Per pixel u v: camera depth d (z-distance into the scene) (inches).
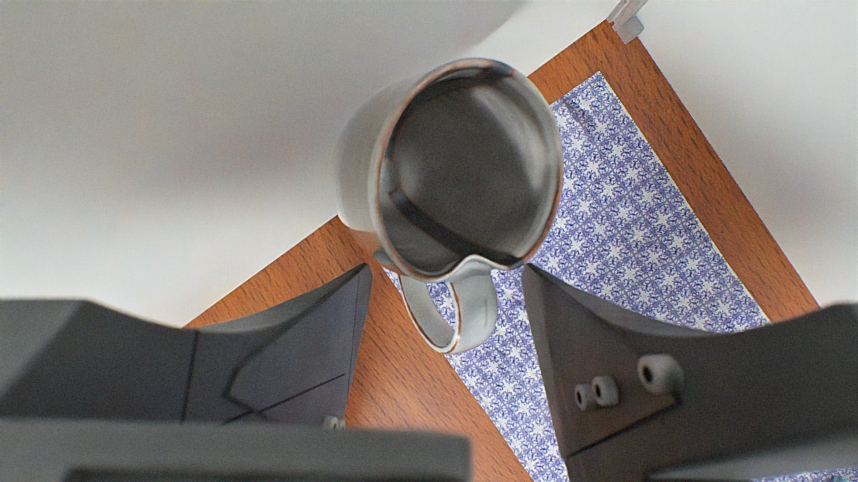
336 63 6.32
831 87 11.19
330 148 9.55
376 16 5.86
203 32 4.14
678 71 15.74
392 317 17.52
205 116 5.41
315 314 3.59
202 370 2.06
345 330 4.59
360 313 5.27
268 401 2.75
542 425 17.59
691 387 2.05
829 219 13.91
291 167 9.04
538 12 10.35
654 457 2.45
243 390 2.41
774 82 12.56
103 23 3.39
